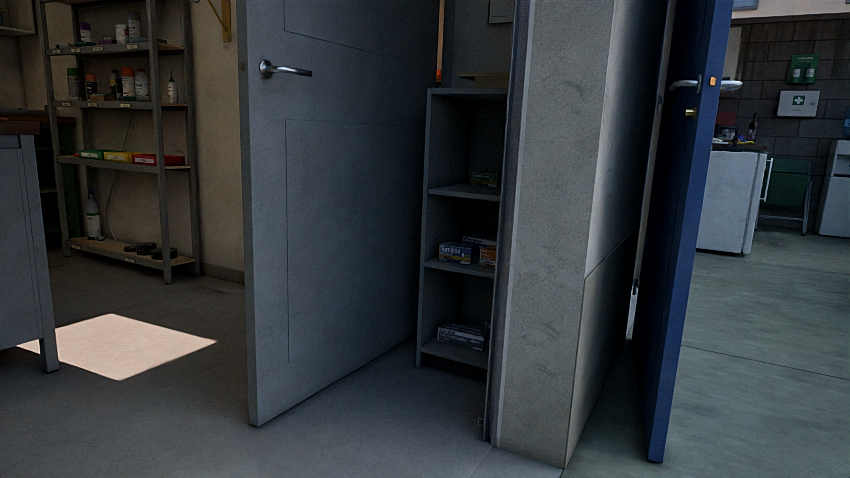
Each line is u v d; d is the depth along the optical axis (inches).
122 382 72.18
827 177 214.85
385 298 82.12
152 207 129.59
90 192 134.20
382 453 58.76
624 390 75.83
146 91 118.53
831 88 216.53
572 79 50.17
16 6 140.87
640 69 66.76
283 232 61.34
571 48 49.76
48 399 67.08
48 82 125.99
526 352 57.14
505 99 77.61
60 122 135.21
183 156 117.74
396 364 81.19
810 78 216.60
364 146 72.06
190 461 56.01
